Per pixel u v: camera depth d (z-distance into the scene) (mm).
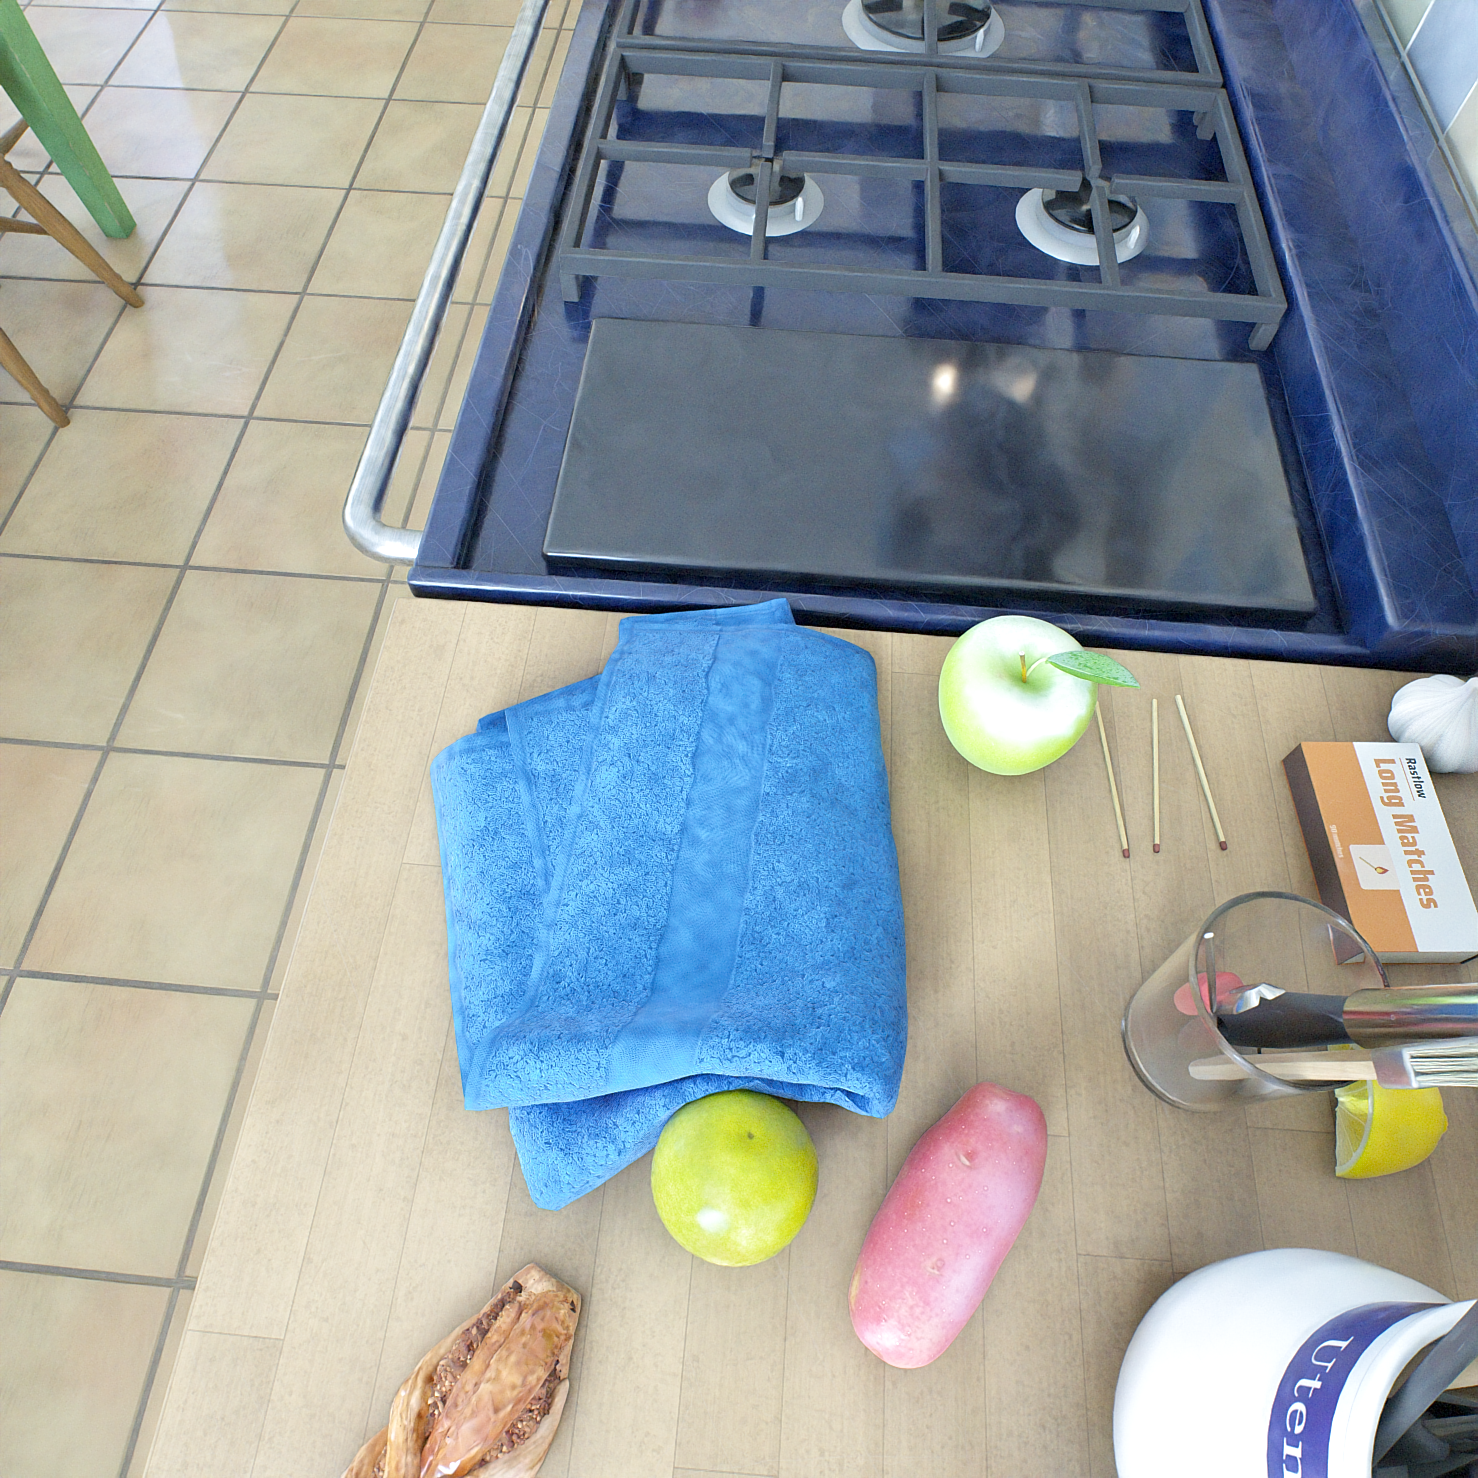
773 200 756
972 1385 401
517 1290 402
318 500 1773
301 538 1732
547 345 703
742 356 678
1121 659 568
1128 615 602
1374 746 519
